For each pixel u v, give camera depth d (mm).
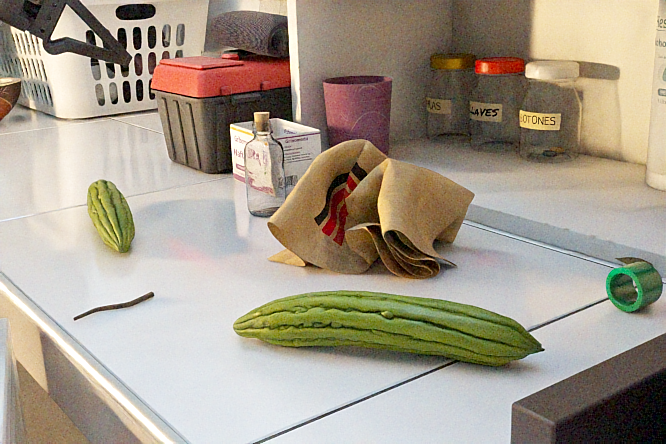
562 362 497
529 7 975
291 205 645
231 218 816
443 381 479
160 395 475
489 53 1040
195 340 545
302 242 657
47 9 698
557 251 692
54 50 709
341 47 983
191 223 805
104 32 726
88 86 1408
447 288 618
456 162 937
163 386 485
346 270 658
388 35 1022
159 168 1042
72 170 1048
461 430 428
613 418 357
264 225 790
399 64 1043
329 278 647
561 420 336
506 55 1018
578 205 753
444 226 684
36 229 803
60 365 564
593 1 904
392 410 450
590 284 616
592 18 909
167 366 510
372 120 929
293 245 649
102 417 510
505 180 850
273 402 462
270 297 613
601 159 926
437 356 510
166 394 475
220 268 678
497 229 753
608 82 909
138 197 908
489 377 482
